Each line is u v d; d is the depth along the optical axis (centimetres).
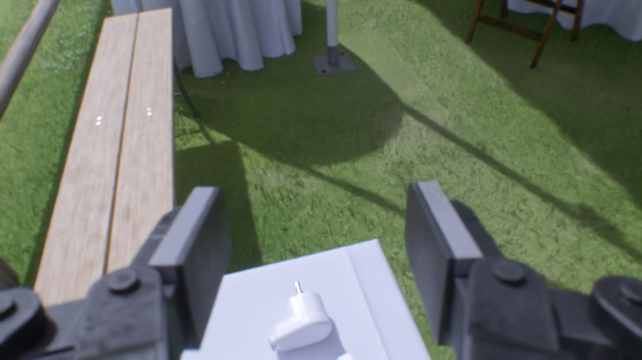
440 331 8.5
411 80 206.0
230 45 221.7
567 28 235.5
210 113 194.2
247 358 38.3
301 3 276.5
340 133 179.0
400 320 40.2
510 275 6.8
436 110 187.5
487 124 178.7
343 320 40.5
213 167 167.6
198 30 199.4
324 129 181.5
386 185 155.9
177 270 7.8
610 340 6.3
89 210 92.4
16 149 181.6
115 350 5.2
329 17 201.2
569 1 231.4
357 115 187.6
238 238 140.3
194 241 8.5
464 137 173.3
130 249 84.2
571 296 7.2
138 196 94.8
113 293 6.9
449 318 8.2
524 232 136.3
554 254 130.9
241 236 142.1
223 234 11.0
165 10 170.0
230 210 150.8
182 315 8.1
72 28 265.9
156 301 6.7
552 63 211.7
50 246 85.7
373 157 167.2
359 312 41.0
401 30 244.8
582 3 204.0
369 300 41.9
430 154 166.9
